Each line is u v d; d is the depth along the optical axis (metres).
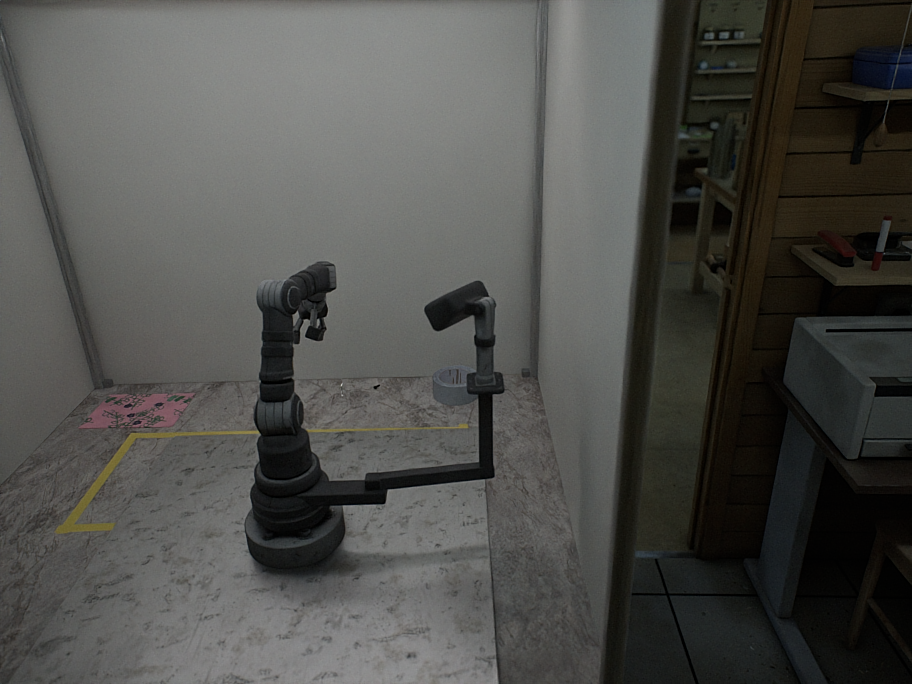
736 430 2.211
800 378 1.914
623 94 0.810
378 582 1.158
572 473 1.260
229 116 1.547
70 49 1.490
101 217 1.641
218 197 1.622
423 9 1.460
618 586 0.861
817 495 1.962
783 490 2.092
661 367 3.732
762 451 2.261
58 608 1.143
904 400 1.617
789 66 1.763
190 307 1.737
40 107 1.539
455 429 1.573
